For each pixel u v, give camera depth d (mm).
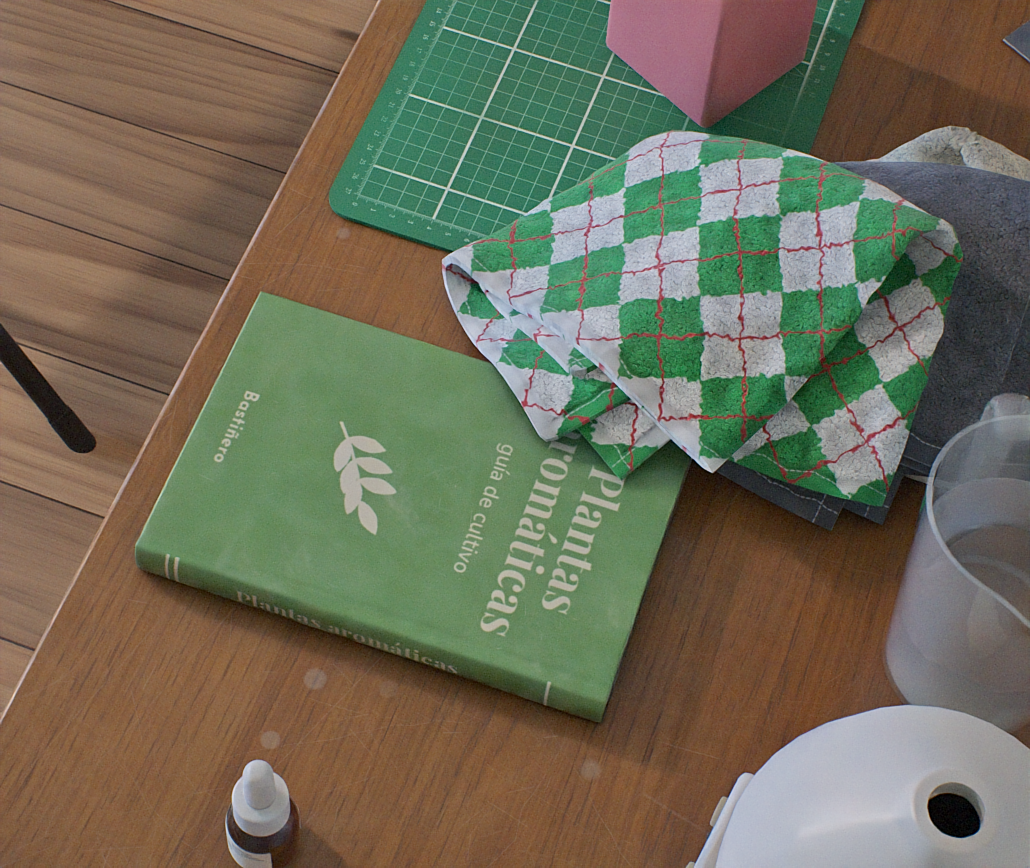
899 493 1048
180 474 1010
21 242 2245
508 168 1138
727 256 1032
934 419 1019
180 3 2427
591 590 988
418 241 1112
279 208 1120
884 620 1011
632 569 995
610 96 1167
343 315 1087
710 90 1130
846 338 1020
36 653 983
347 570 988
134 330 2194
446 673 987
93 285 2221
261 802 892
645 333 1024
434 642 971
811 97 1173
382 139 1144
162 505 1001
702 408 1014
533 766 965
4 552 2055
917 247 1026
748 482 1038
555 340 1041
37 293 2213
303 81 2376
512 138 1148
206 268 2239
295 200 1124
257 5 2431
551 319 1040
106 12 2415
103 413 2141
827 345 1012
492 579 989
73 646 985
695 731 977
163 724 967
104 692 974
